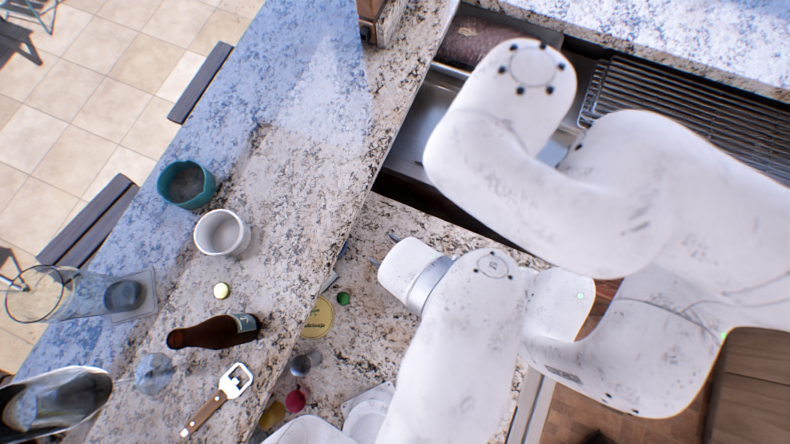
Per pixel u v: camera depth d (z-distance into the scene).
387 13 0.633
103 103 1.929
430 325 0.222
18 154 1.856
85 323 0.555
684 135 0.182
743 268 0.177
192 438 0.506
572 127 0.766
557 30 0.717
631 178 0.173
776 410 1.156
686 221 0.178
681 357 0.231
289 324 0.546
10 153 1.858
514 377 0.672
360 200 0.600
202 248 0.540
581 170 0.190
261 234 0.587
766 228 0.168
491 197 0.191
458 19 0.775
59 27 2.084
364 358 0.689
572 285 0.442
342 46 0.688
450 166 0.197
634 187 0.171
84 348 0.544
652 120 0.188
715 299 0.220
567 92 0.193
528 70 0.187
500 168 0.181
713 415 1.410
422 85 0.836
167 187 0.599
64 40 2.056
